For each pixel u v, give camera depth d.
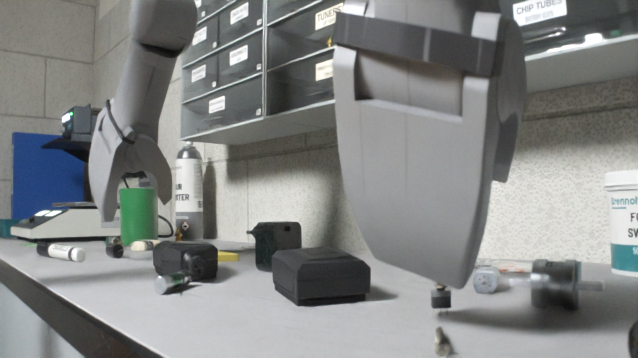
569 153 0.587
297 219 0.965
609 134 0.550
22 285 0.525
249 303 0.386
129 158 0.628
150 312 0.345
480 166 0.220
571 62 0.479
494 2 0.233
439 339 0.238
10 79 1.731
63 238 1.185
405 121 0.235
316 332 0.294
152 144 0.642
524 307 0.339
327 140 0.907
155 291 0.434
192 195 1.110
